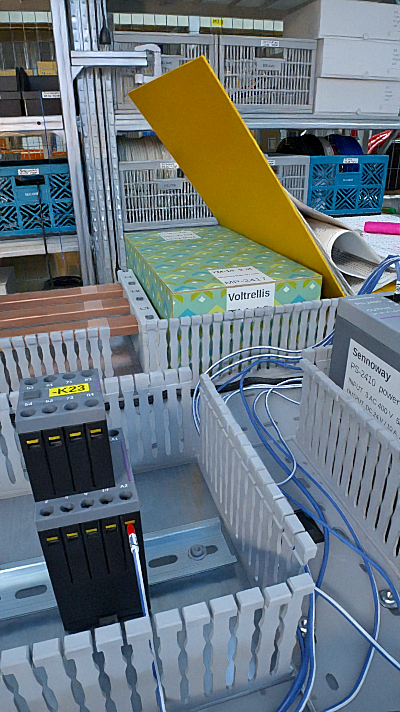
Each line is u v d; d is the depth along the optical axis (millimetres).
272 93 1514
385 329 249
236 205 544
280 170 1625
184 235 635
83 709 191
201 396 302
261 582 228
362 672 198
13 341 359
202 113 407
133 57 1285
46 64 3328
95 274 2185
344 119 1599
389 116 1638
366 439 261
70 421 184
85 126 1380
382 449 246
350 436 276
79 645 140
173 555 265
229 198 547
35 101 1351
